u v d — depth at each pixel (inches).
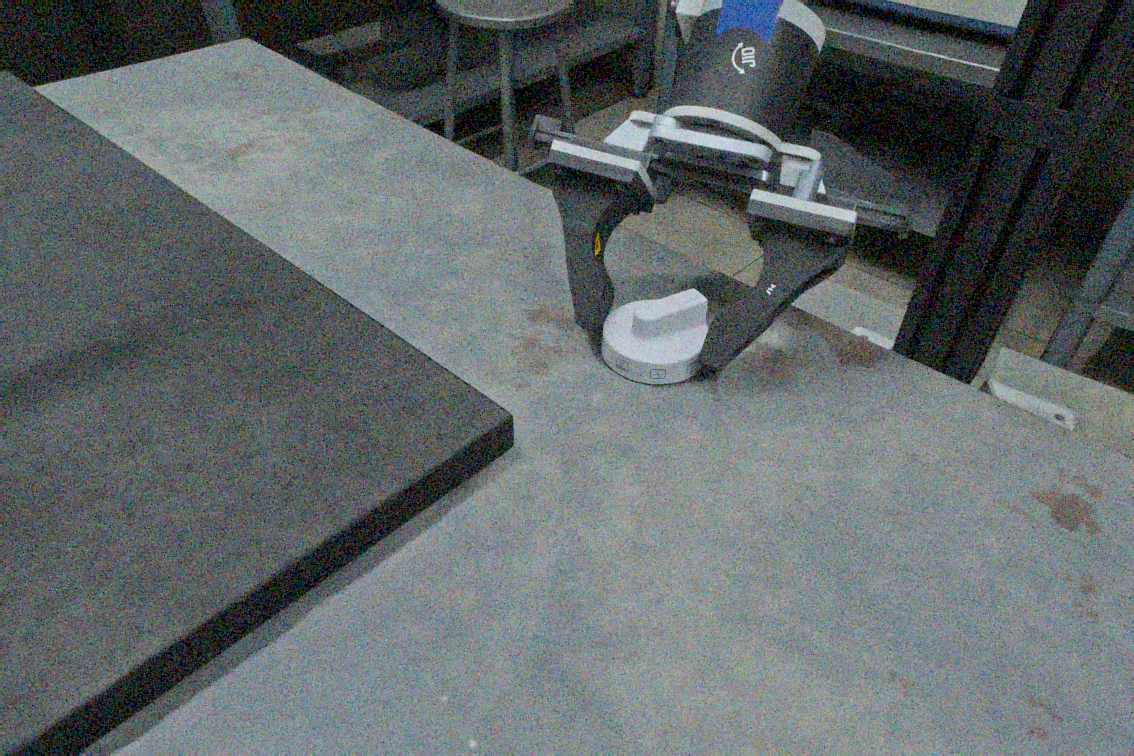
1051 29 21.85
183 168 20.56
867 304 38.77
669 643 11.06
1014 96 23.39
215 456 12.44
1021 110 23.05
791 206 13.65
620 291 17.07
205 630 10.47
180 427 12.88
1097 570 12.11
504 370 15.16
